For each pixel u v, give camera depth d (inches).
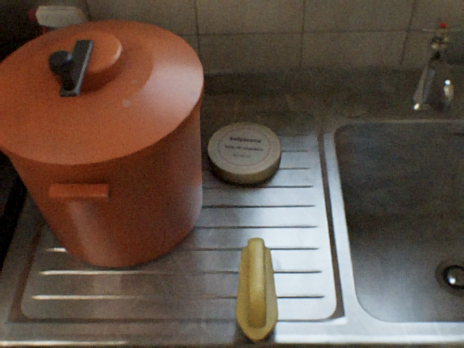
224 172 40.53
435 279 47.72
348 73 45.26
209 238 38.21
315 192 40.43
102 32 31.47
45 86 30.31
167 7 42.13
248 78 45.88
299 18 42.59
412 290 47.14
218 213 39.57
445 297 46.60
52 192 29.16
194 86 31.28
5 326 34.32
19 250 37.92
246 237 38.14
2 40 44.74
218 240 38.08
